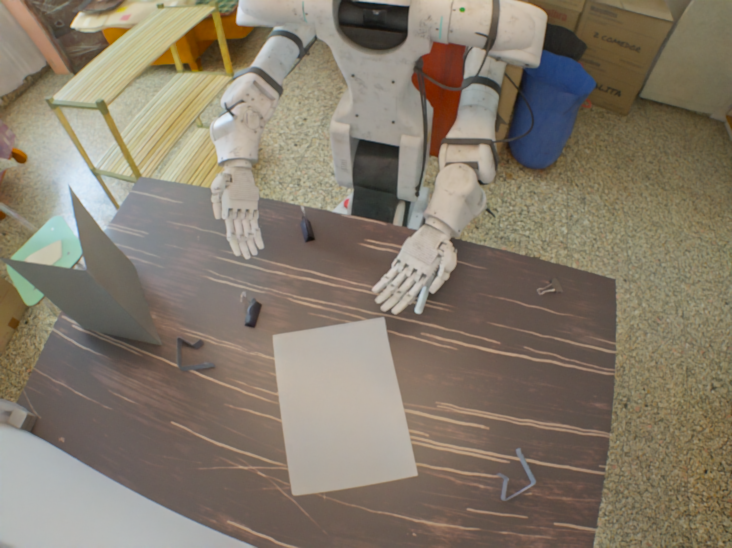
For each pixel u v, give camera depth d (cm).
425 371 80.2
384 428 74.7
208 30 230.6
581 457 70.5
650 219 192.8
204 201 101.3
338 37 65.3
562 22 202.2
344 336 83.7
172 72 260.3
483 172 77.5
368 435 74.2
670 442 137.3
